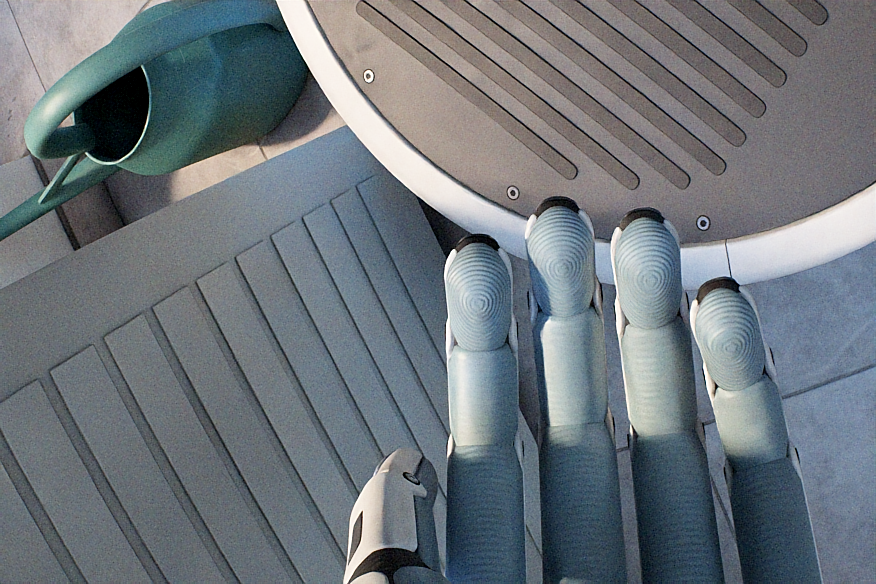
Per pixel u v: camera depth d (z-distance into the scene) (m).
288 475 0.498
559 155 0.426
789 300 0.649
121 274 0.443
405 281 0.675
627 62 0.393
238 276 0.522
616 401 0.762
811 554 0.125
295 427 0.517
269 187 0.575
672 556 0.137
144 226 0.468
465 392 0.159
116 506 0.392
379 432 0.584
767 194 0.383
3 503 0.337
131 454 0.408
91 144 0.690
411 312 0.667
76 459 0.379
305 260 0.579
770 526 0.129
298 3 0.468
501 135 0.439
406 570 0.117
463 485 0.156
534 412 0.811
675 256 0.136
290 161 0.604
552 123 0.422
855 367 0.639
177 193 0.941
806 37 0.348
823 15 0.339
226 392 0.478
